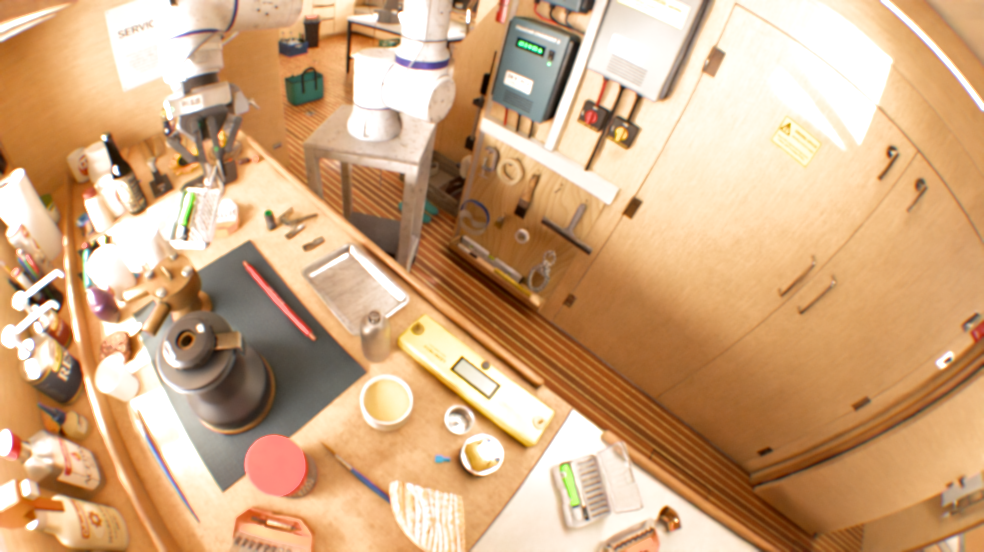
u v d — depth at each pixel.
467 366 0.531
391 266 0.659
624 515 0.420
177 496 0.318
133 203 0.596
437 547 0.314
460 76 1.987
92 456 0.281
